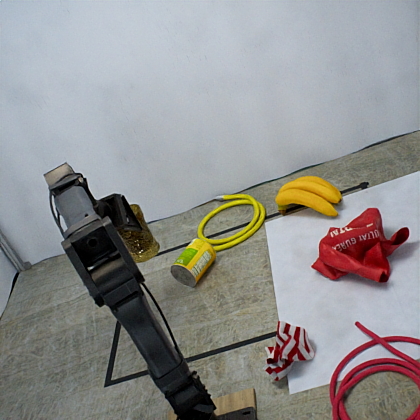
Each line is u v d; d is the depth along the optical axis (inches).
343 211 63.39
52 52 65.84
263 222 67.40
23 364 63.48
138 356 57.63
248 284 59.89
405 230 54.77
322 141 71.03
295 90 68.00
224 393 49.98
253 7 63.50
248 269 61.77
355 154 71.30
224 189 74.64
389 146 69.89
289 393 47.48
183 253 63.03
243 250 64.67
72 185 46.01
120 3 63.13
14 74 66.73
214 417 45.05
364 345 47.89
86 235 39.50
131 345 59.29
